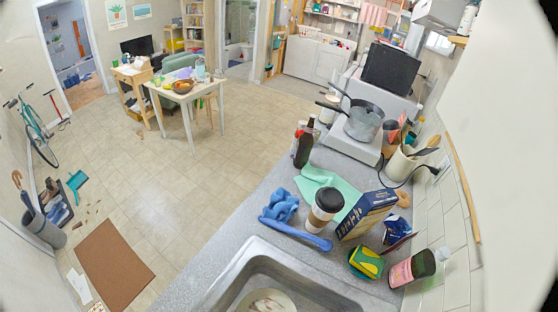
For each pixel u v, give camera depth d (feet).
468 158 0.292
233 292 1.612
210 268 1.498
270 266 1.766
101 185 5.110
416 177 2.499
